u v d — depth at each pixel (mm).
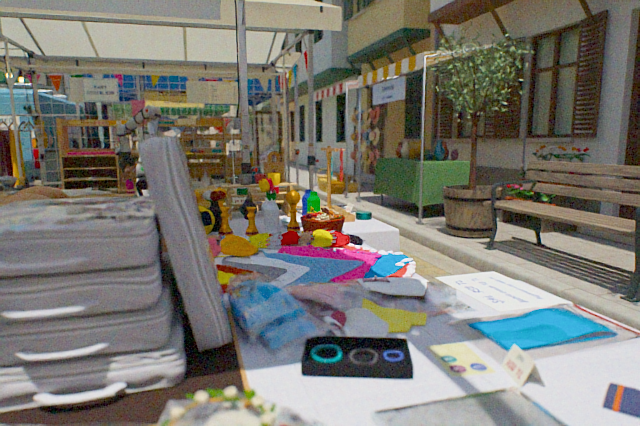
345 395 760
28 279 683
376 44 9607
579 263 3899
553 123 5960
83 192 3582
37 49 5008
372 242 2154
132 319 742
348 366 810
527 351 913
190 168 4525
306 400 746
